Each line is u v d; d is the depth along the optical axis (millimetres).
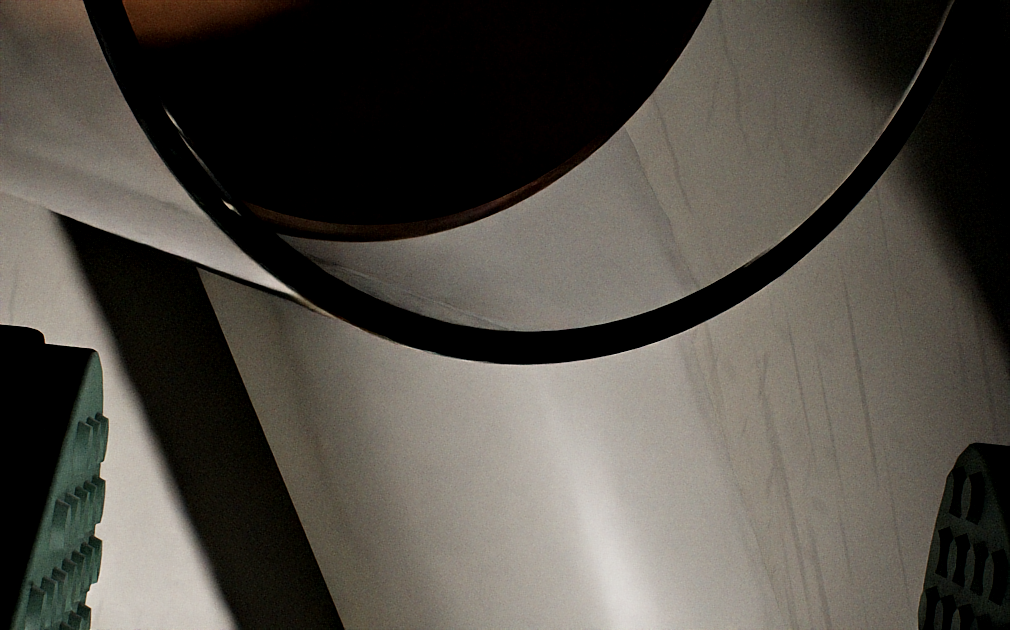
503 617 309
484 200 228
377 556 310
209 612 340
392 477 303
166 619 337
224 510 338
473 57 228
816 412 391
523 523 304
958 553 158
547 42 231
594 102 233
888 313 395
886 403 398
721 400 380
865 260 390
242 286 298
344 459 304
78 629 155
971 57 394
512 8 229
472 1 228
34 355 153
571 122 232
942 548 162
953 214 398
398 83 224
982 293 405
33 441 145
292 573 346
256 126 216
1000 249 405
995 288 406
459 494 302
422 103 225
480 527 304
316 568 348
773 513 390
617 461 306
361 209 222
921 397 402
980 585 153
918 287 397
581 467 304
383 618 317
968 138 397
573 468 303
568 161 232
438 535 305
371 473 303
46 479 142
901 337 397
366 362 296
